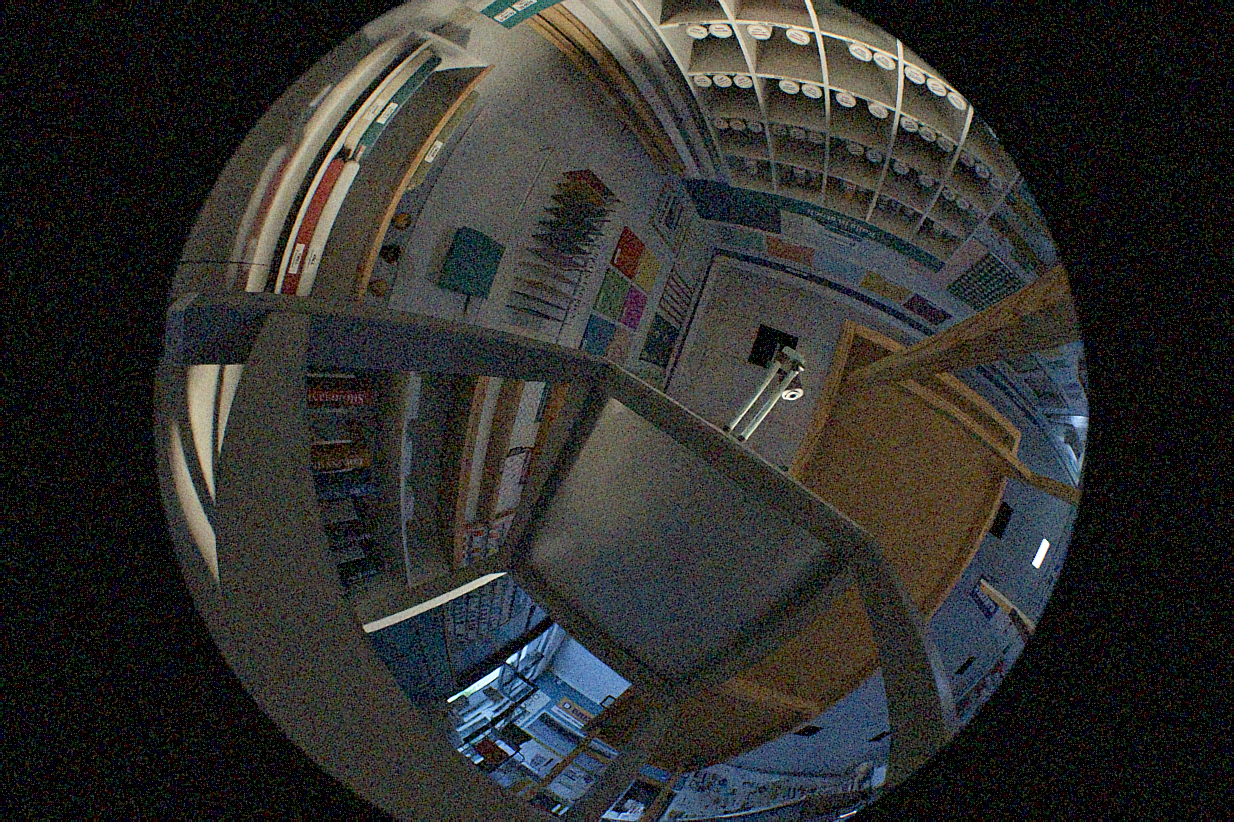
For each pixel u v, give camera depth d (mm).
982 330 69
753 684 486
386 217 547
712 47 483
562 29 461
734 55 455
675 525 397
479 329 242
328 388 593
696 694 336
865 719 1865
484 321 1358
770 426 3568
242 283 143
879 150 485
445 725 1164
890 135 361
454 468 1167
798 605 287
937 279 1306
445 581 404
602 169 1467
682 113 1054
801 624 271
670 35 373
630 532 432
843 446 443
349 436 738
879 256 1728
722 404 3877
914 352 176
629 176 1686
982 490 250
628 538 434
